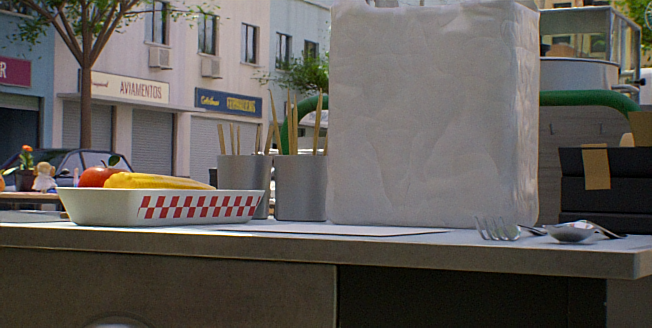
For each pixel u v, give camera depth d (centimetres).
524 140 116.5
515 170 113.1
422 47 117.0
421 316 88.5
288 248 90.6
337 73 120.4
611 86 221.3
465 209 113.4
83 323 102.5
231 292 96.0
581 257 80.2
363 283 90.8
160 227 103.7
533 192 118.5
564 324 83.5
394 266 86.7
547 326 84.1
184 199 107.4
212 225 111.2
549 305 84.1
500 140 112.4
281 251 90.9
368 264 87.5
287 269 93.6
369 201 118.2
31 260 105.6
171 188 109.9
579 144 209.7
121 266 101.1
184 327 97.9
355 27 119.3
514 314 85.2
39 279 105.1
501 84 112.5
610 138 207.2
